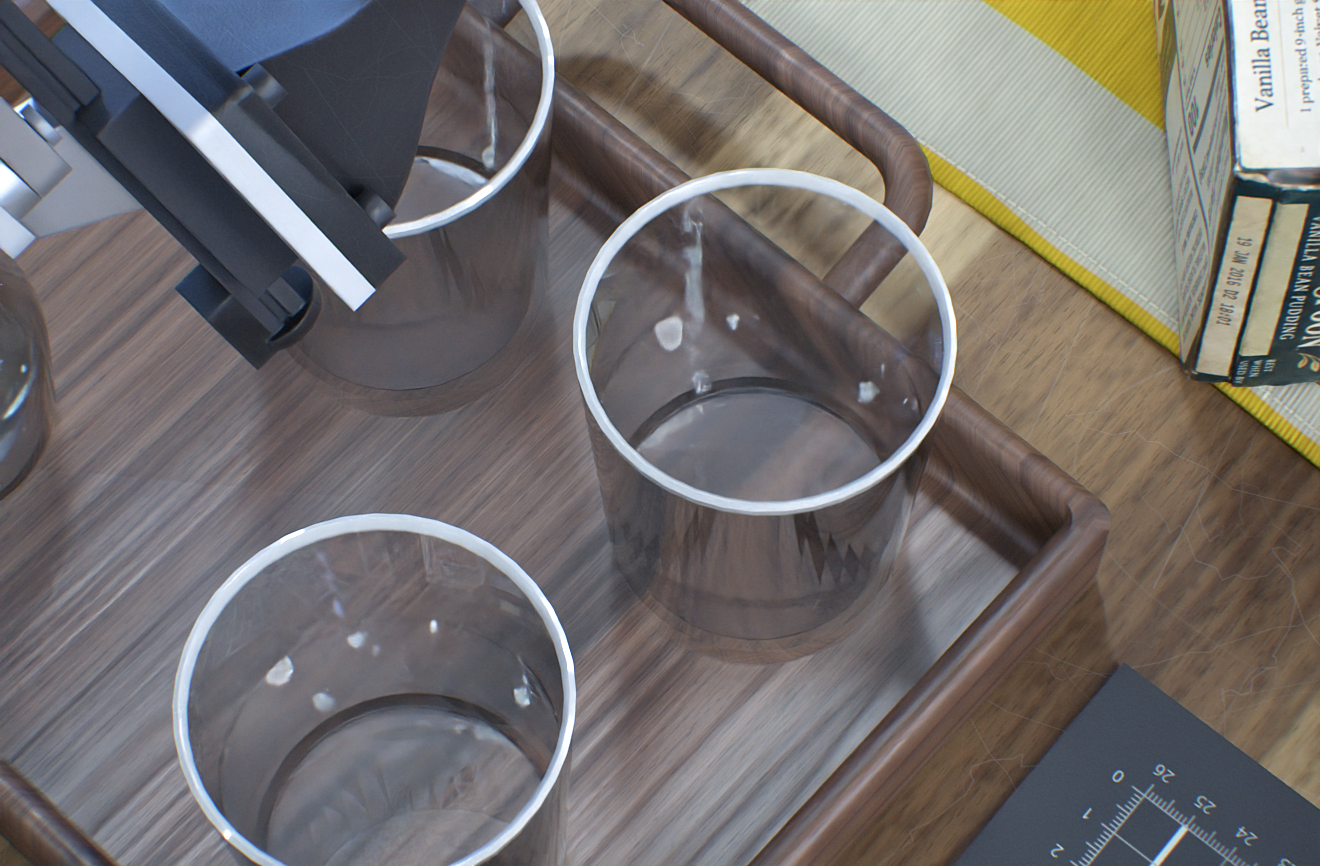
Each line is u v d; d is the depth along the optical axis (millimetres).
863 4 711
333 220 418
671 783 629
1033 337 678
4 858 633
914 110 700
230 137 400
